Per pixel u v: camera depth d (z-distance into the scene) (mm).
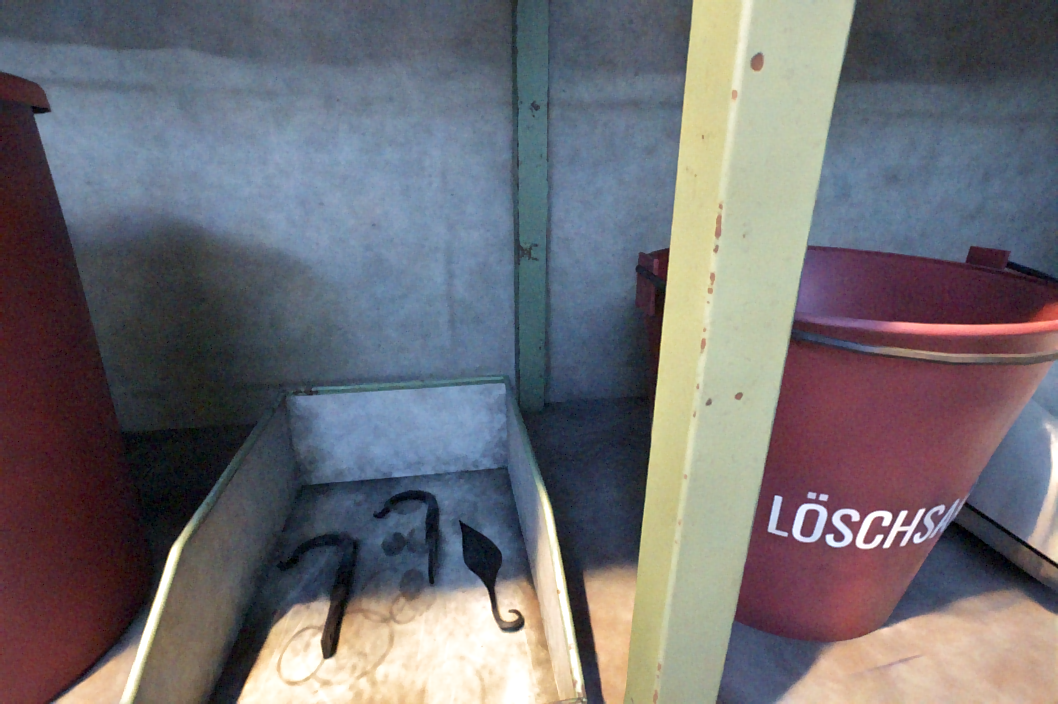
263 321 718
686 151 196
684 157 198
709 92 177
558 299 784
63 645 348
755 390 206
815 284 518
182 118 617
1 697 322
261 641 385
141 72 595
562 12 648
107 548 375
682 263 206
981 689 361
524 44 580
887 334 266
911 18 728
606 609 421
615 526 518
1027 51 776
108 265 659
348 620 403
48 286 323
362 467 578
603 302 799
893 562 353
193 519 336
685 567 234
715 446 212
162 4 577
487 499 552
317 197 674
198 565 338
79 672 361
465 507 539
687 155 196
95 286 666
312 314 727
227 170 645
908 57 746
